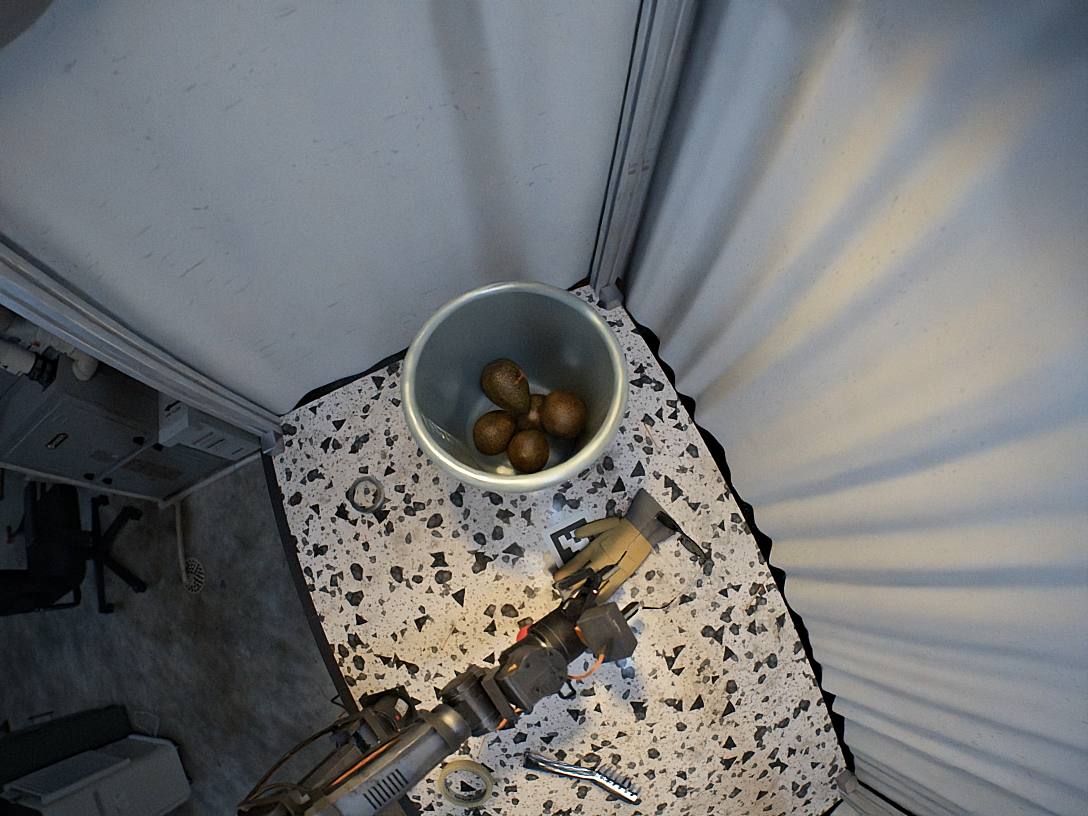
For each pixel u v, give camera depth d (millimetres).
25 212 153
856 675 444
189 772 877
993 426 197
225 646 1124
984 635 209
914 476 308
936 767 264
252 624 1168
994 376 184
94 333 276
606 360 495
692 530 660
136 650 1053
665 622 606
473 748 527
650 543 636
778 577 725
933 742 276
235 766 932
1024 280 142
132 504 1291
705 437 854
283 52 221
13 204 139
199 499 1322
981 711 200
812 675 555
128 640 1063
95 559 1051
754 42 249
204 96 204
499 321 567
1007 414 180
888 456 328
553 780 506
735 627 598
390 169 400
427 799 484
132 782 592
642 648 592
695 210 484
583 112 422
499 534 658
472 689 375
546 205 584
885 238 251
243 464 1360
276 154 300
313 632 590
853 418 370
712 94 334
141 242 287
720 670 572
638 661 584
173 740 924
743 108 320
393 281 589
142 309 343
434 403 536
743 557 641
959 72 114
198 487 1315
